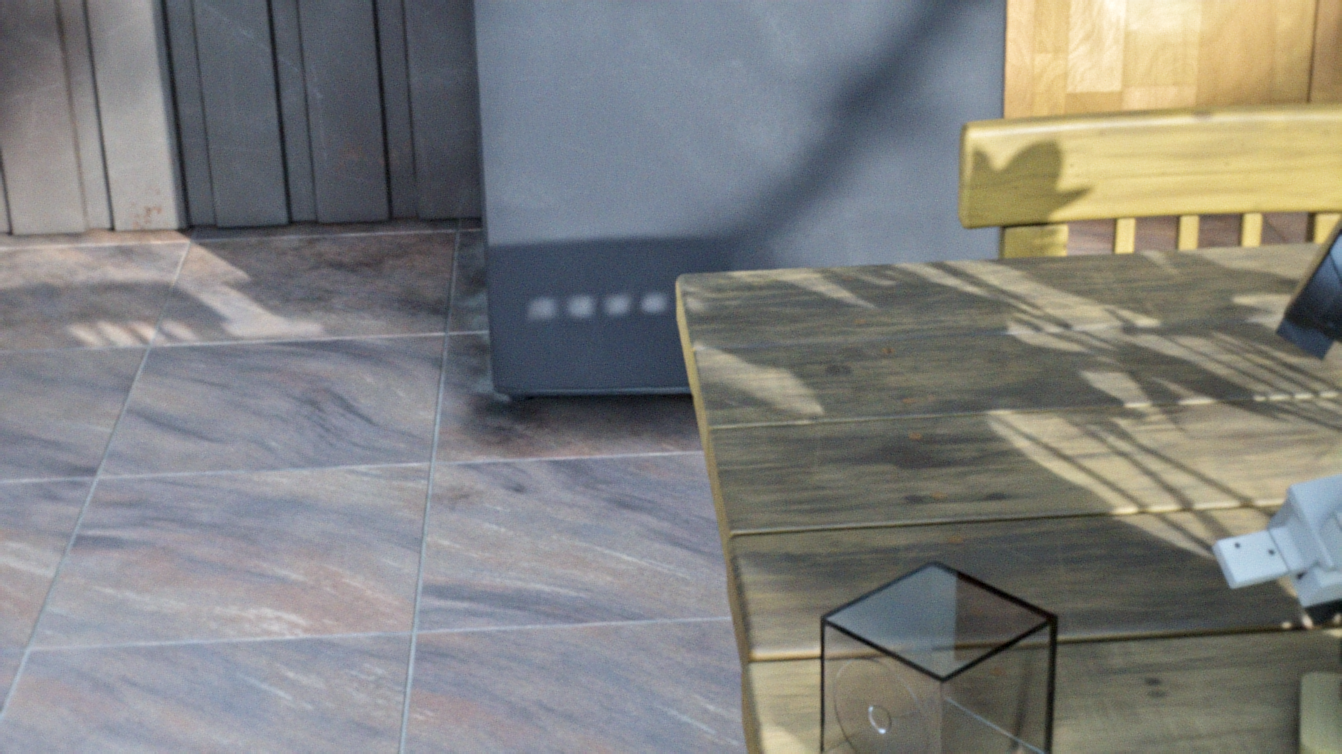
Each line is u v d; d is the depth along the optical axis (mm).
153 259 3916
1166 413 1450
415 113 3959
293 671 2696
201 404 3378
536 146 3099
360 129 3966
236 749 2550
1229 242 3858
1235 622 1219
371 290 3764
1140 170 1752
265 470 3178
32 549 2986
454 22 3899
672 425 3272
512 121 3086
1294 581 1030
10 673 2708
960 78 3087
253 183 3997
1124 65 3925
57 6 3868
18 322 3680
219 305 3723
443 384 3421
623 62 3049
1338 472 1370
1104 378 1499
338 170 3994
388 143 3996
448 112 3960
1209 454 1396
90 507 3088
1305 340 966
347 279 3811
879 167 3123
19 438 3289
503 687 2652
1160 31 3903
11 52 3888
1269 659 1188
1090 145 1740
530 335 3209
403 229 4016
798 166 3114
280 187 4001
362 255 3908
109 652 2745
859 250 3168
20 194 3987
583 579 2876
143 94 3926
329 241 3973
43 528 3038
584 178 3114
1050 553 1289
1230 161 1753
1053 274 1664
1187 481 1365
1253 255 1687
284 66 3934
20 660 2735
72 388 3442
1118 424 1437
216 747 2555
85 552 2974
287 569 2919
